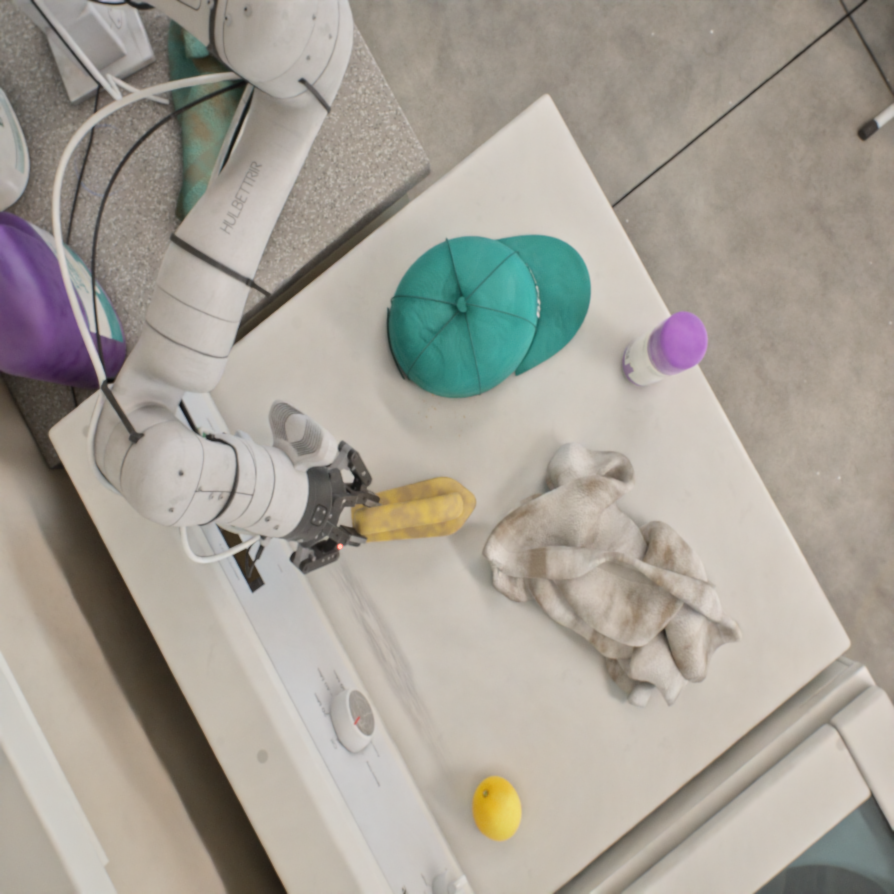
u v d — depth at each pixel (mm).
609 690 959
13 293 769
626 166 1901
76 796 719
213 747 788
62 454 796
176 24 957
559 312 950
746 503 964
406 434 969
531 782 956
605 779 955
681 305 1890
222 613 793
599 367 970
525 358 961
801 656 958
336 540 849
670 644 893
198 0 529
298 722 802
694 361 784
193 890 815
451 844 954
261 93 603
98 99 989
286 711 795
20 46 992
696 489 965
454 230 976
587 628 920
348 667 943
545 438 968
